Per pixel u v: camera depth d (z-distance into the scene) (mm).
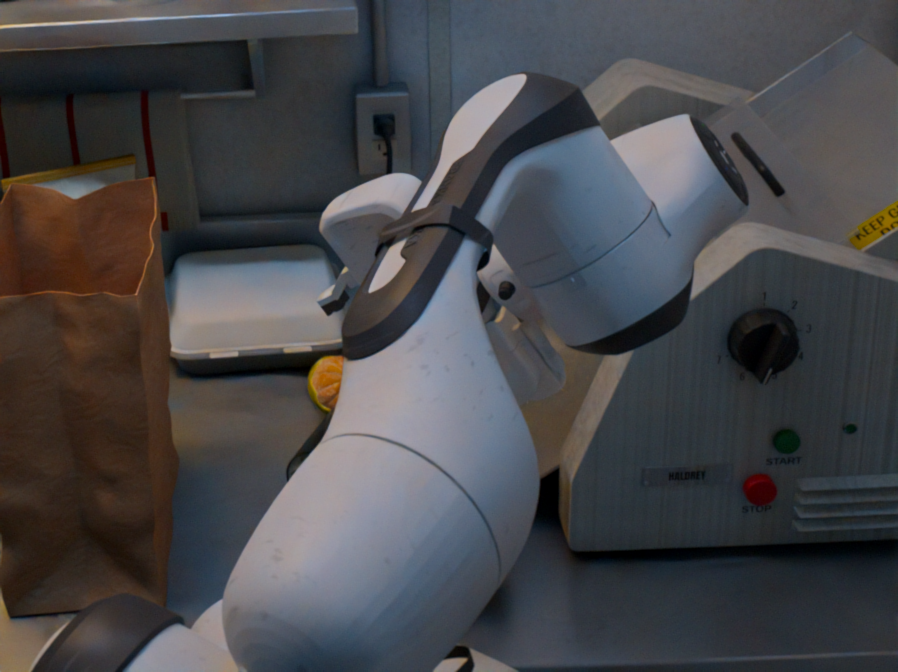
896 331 1258
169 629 669
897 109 1470
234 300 1763
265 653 609
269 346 1719
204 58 1893
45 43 1612
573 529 1347
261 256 1871
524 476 682
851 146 1474
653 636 1259
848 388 1279
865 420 1288
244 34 1591
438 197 793
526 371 1000
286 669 604
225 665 653
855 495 1311
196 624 975
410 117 1851
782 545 1359
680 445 1310
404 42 1866
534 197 828
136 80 1910
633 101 1647
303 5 1595
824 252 1260
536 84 848
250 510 1486
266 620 609
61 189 1750
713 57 1841
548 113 828
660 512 1335
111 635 653
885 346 1263
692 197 862
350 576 608
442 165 838
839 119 1529
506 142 816
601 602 1308
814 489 1309
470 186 787
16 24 1611
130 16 1606
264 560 626
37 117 1861
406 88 1851
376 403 696
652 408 1300
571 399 1457
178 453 1595
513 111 832
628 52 1848
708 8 1821
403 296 726
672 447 1311
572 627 1280
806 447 1302
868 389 1278
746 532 1335
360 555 615
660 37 1838
